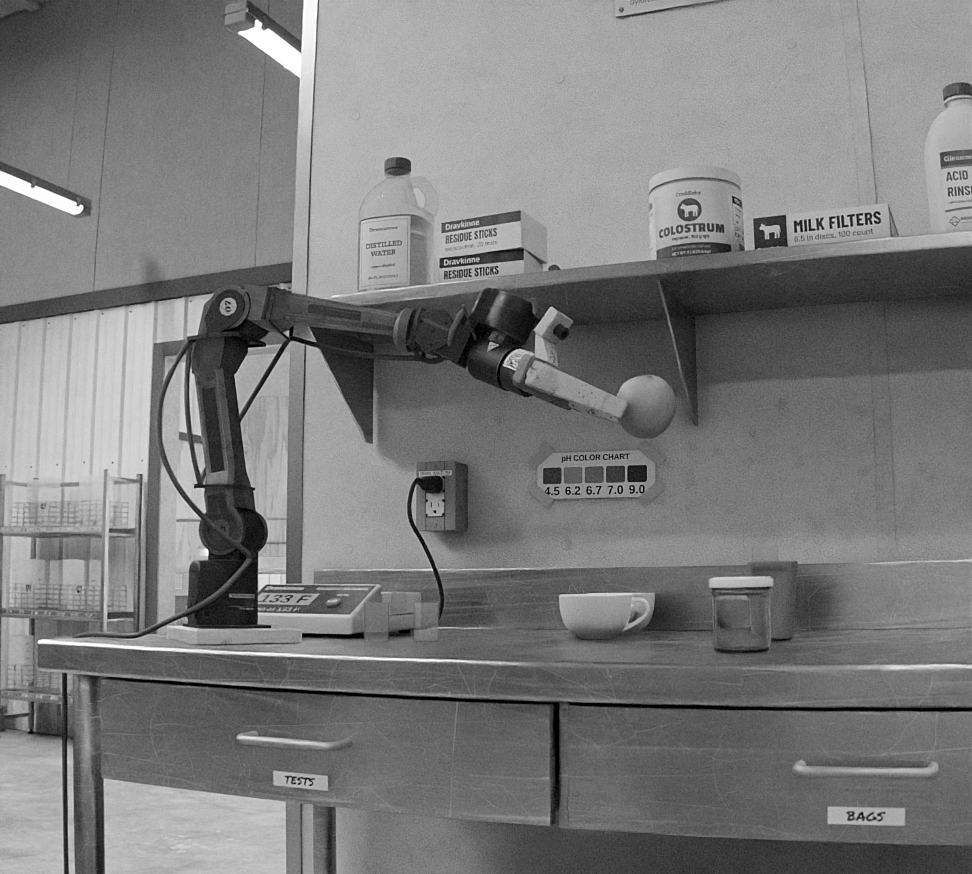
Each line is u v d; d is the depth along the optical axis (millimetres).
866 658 1043
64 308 6809
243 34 4118
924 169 1681
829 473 1688
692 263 1529
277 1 6483
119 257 6705
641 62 1884
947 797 947
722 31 1834
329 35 2143
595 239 1879
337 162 2097
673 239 1598
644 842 1727
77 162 6953
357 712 1180
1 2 7244
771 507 1716
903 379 1661
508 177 1955
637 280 1582
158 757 1272
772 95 1788
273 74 6420
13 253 7082
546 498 1854
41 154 7098
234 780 1229
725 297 1673
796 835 994
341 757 1181
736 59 1819
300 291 2089
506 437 1899
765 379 1742
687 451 1777
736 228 1604
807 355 1721
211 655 1245
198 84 6636
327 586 1638
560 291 1644
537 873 1787
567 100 1929
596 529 1820
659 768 1051
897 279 1556
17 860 3500
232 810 4507
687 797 1037
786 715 1011
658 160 1852
